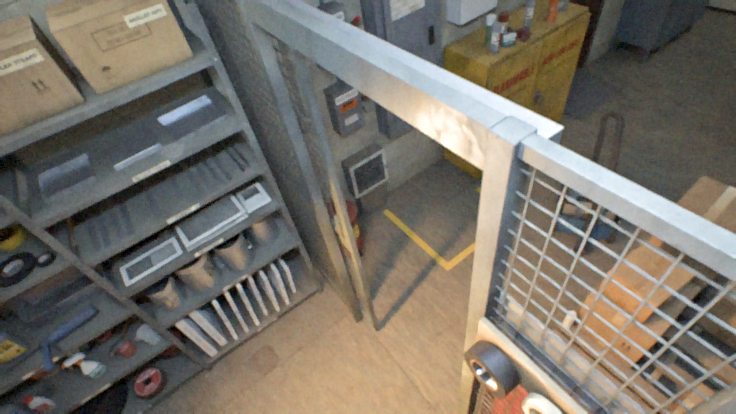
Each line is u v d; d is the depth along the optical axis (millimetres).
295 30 965
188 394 2610
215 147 2185
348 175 3010
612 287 2079
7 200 1430
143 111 1972
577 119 3868
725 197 2105
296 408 2454
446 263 2992
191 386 2642
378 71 748
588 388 783
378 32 2363
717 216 2036
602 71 4330
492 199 656
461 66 2885
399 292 2886
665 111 3765
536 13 3067
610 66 4370
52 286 2151
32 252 1749
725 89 3850
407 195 3517
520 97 3089
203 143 1751
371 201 3327
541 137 547
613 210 481
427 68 747
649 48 4205
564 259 2876
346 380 2523
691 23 4388
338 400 2450
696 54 4289
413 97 697
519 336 907
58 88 1384
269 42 1284
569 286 2732
